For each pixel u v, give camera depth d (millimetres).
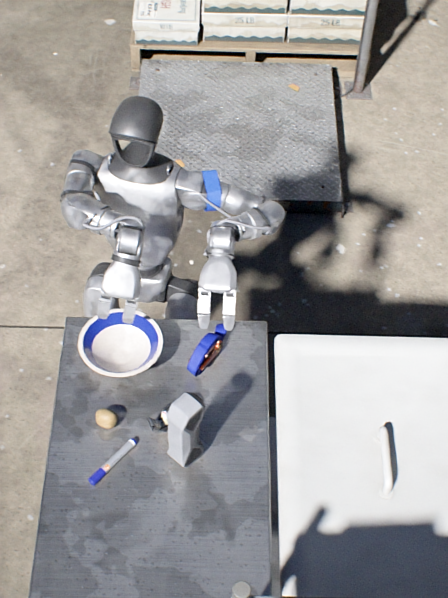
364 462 2310
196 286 2775
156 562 2114
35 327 3555
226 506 2196
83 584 2081
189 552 2129
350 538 2194
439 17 4701
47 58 4456
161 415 2335
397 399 2418
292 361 2474
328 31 4285
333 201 3848
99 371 2322
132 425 2317
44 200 3927
